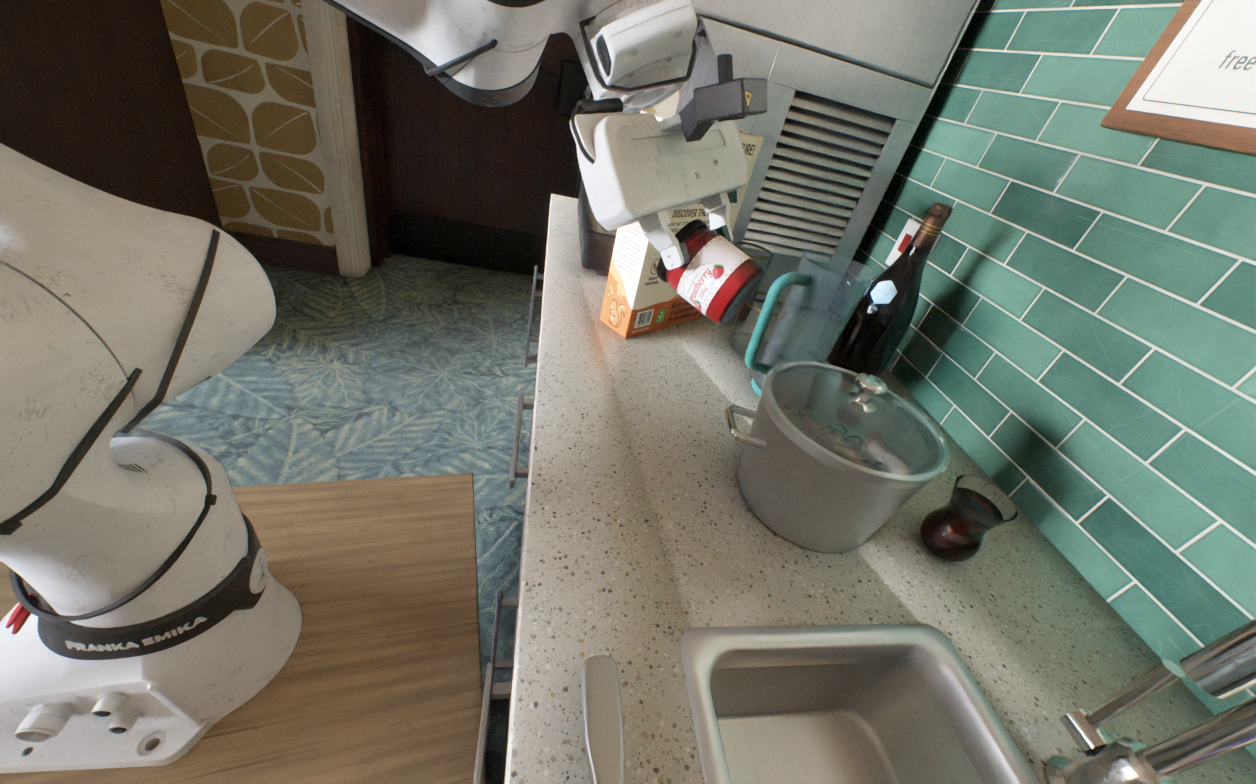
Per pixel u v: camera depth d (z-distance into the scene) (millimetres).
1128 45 568
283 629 455
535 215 2759
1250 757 418
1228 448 453
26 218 247
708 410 650
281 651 451
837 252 956
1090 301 578
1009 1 726
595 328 759
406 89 2324
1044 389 619
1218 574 451
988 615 477
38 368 227
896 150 852
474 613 534
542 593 388
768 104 780
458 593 548
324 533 568
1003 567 538
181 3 1799
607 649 365
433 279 2659
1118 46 578
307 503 594
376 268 2610
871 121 822
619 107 374
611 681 315
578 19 370
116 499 277
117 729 367
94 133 1586
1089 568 551
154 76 1797
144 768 379
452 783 415
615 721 298
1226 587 445
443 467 1626
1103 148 582
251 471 1445
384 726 435
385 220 2611
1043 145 653
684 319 846
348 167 2191
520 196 2687
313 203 2264
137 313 265
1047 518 600
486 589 1322
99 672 349
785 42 738
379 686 459
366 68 2173
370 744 423
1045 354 622
